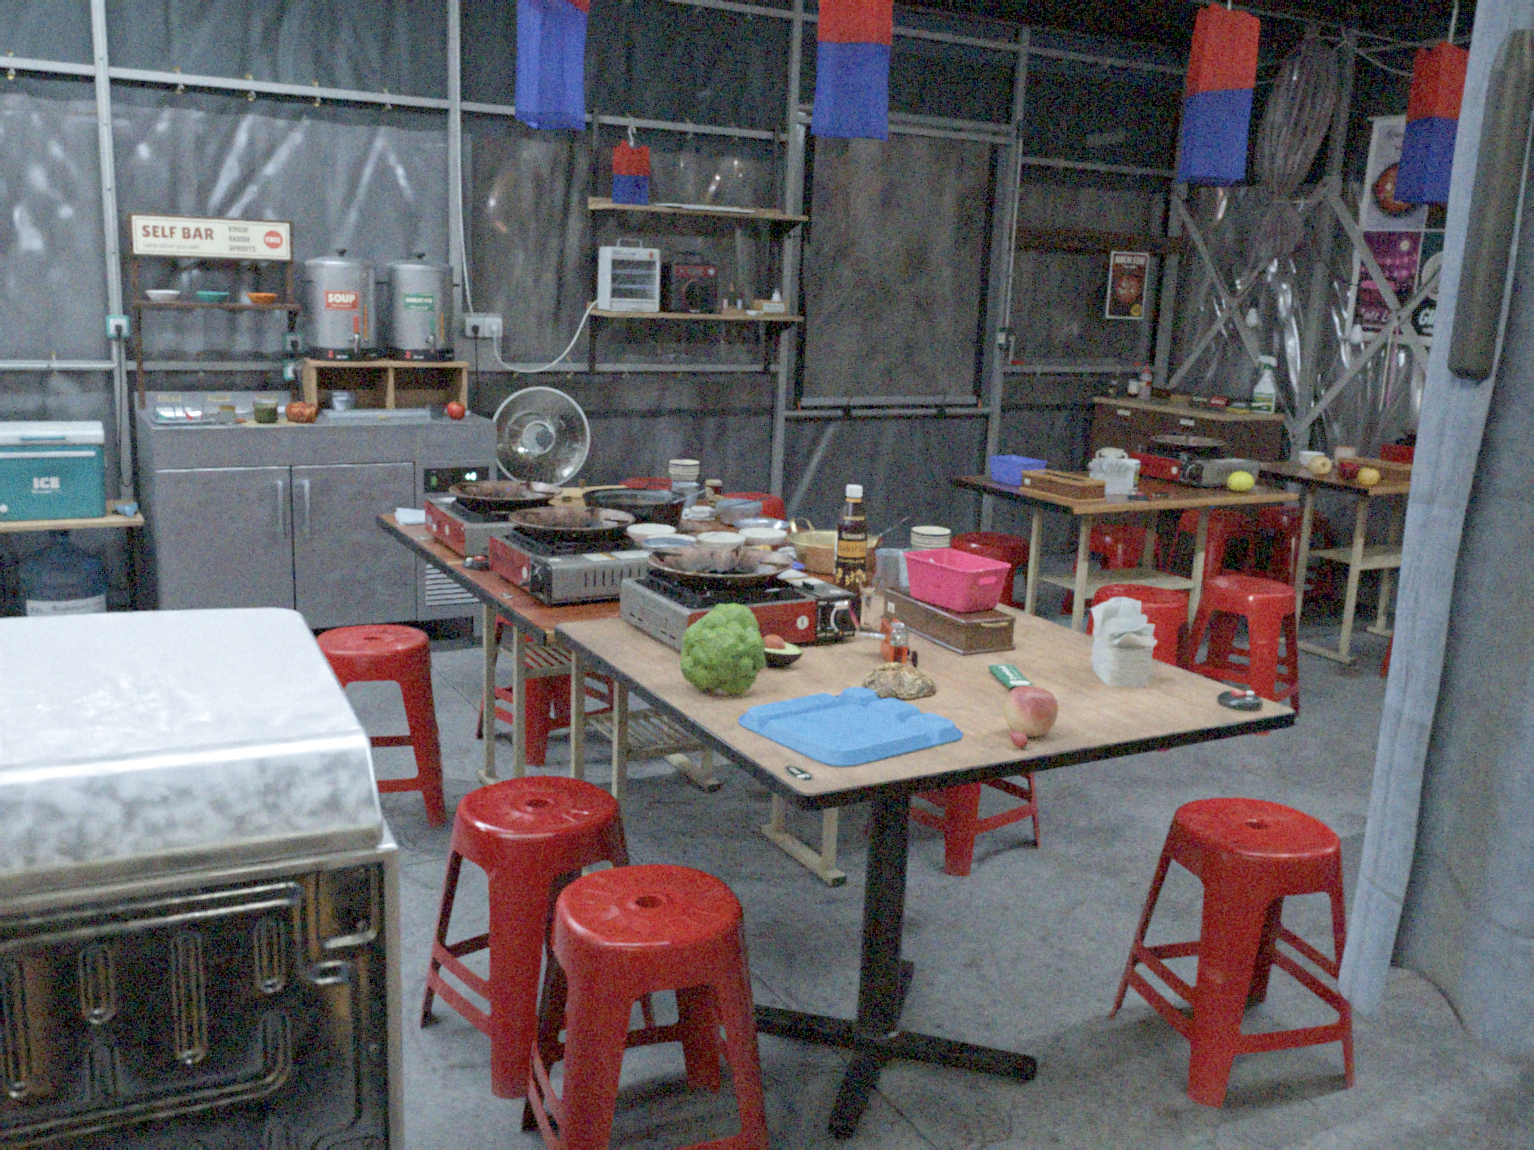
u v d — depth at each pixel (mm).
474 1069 2500
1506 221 548
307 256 5239
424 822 3579
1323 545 6970
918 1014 2751
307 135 5138
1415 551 611
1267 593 4557
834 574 3005
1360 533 5384
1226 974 2465
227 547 4665
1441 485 594
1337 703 4959
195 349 5109
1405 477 5223
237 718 1384
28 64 4625
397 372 5373
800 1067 2550
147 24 4813
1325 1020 2793
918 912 3191
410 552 4975
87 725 1346
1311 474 5401
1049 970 2948
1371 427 6662
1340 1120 2458
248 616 1770
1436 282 5907
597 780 3920
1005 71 6598
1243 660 5480
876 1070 2485
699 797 3827
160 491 4527
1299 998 2876
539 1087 2353
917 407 6758
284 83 5071
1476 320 557
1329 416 6885
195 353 5109
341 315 4993
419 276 5100
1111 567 5478
